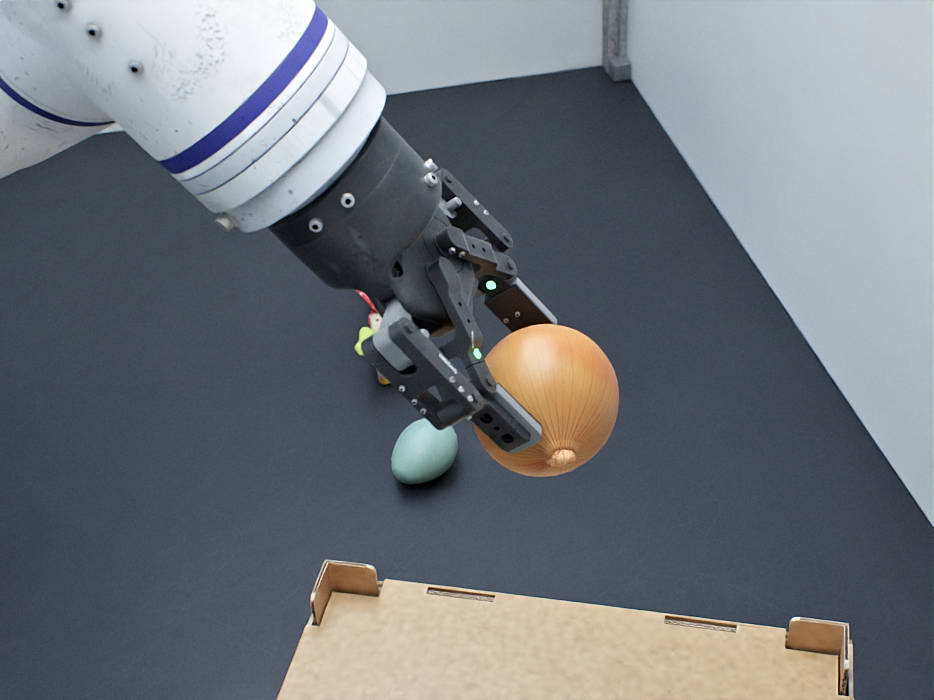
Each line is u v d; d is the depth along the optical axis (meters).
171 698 1.225
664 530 1.357
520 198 1.849
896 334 1.353
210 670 1.247
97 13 0.566
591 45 2.117
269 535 1.376
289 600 1.308
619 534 1.355
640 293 1.668
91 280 1.742
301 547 1.361
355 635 1.052
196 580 1.334
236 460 1.465
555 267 1.719
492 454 0.724
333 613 1.070
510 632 1.047
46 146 0.683
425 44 2.060
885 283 1.358
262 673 1.242
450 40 2.064
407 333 0.631
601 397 0.702
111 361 1.610
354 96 0.618
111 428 1.516
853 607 1.271
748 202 1.692
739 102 1.668
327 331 1.636
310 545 1.363
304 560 1.347
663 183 1.862
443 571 1.327
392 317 0.643
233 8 0.580
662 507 1.382
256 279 1.728
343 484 1.429
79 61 0.584
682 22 1.827
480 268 0.718
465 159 1.936
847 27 1.350
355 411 1.519
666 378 1.540
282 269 1.742
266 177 0.606
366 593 1.086
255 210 0.623
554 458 0.699
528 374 0.694
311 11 0.613
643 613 1.056
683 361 1.562
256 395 1.549
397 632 1.052
